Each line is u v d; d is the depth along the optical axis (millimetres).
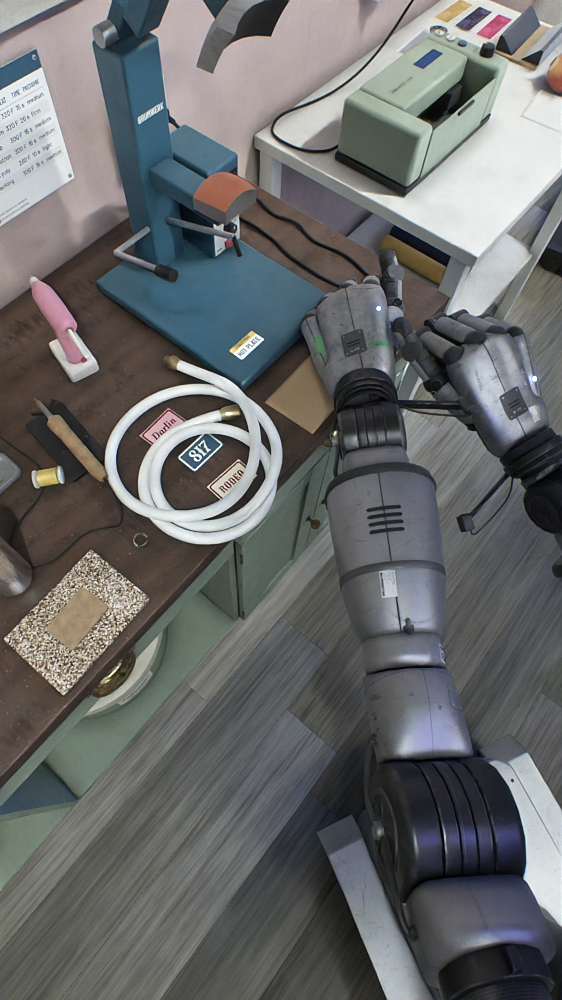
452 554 1837
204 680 1656
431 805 502
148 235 997
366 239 1998
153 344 1022
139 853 1467
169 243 1033
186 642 1596
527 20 1496
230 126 1243
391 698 586
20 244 1007
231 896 1430
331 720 1615
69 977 1355
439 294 1086
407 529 650
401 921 469
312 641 1710
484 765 546
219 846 1477
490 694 1652
